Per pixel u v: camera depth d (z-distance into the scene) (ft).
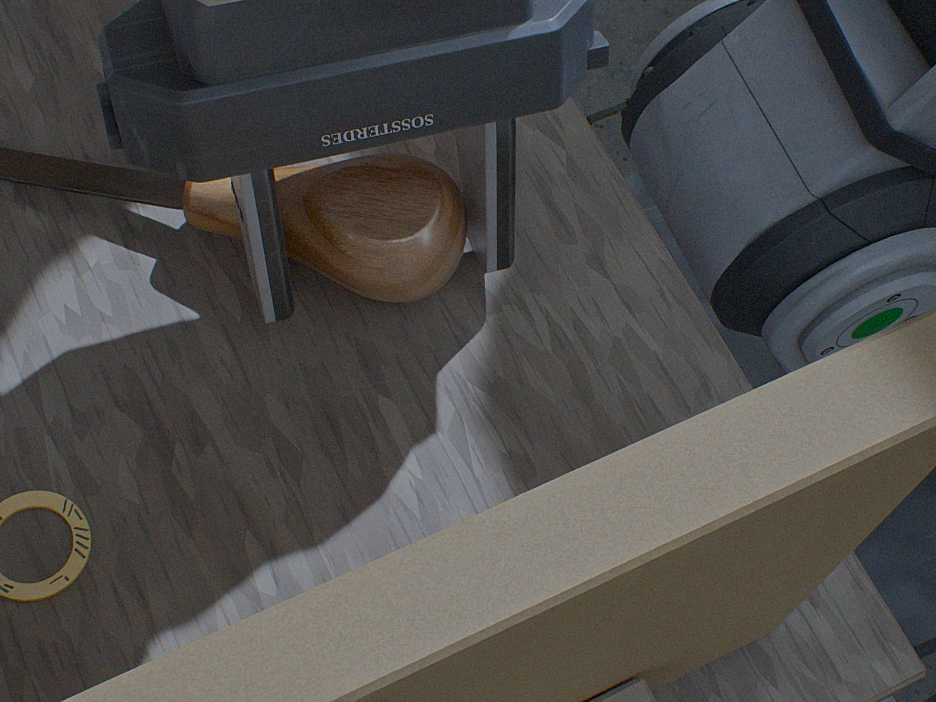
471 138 1.266
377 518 1.272
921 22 2.383
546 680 0.906
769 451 0.751
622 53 4.988
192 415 1.304
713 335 1.368
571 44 1.156
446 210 1.282
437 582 0.712
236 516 1.266
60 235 1.375
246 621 0.700
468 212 1.351
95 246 1.373
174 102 1.072
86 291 1.352
